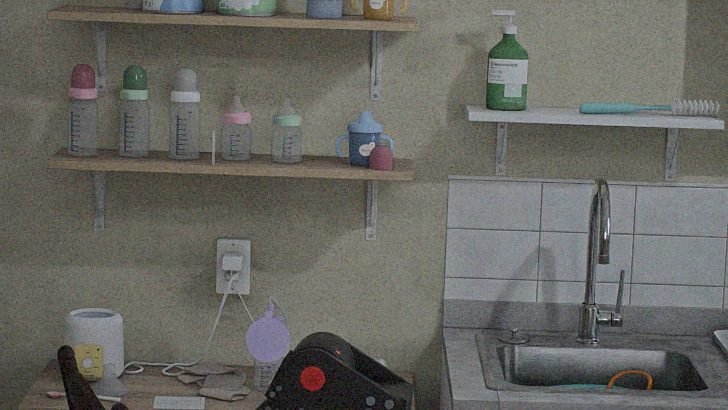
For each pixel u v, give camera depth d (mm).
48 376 3925
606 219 3711
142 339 4073
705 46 3962
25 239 4040
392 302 4056
